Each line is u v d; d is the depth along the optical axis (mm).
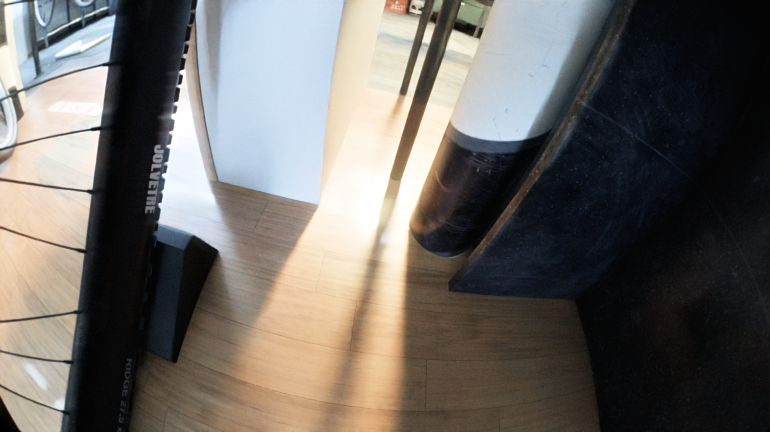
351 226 391
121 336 134
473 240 372
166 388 162
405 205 449
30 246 140
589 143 177
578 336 326
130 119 142
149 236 186
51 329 106
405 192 472
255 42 237
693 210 186
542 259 287
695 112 132
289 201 394
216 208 347
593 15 153
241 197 374
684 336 152
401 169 471
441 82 979
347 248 362
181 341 202
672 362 153
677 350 154
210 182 376
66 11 1001
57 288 146
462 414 230
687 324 154
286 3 210
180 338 201
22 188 172
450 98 870
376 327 292
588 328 321
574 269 304
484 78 236
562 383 266
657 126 153
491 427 219
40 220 177
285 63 256
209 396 178
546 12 166
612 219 234
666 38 103
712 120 129
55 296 138
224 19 214
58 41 1017
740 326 77
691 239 183
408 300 327
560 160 191
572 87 212
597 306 318
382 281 339
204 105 289
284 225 361
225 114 299
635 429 150
